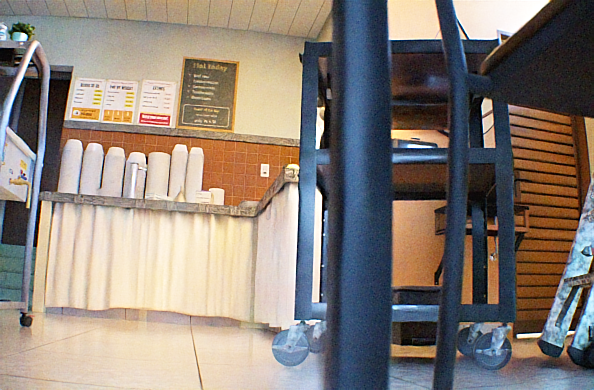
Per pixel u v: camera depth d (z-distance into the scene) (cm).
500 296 146.8
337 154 39.7
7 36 462.4
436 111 201.4
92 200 395.3
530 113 348.6
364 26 40.7
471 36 339.4
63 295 382.0
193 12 480.3
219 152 485.3
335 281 37.6
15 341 157.2
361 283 36.7
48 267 383.1
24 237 544.6
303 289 158.4
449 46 53.9
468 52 164.3
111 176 440.7
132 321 380.3
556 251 335.4
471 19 342.5
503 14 350.3
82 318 353.8
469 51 164.2
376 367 35.7
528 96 52.6
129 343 199.3
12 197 221.5
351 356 35.5
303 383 123.3
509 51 48.7
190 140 481.7
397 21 328.7
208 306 401.1
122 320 381.9
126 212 406.9
